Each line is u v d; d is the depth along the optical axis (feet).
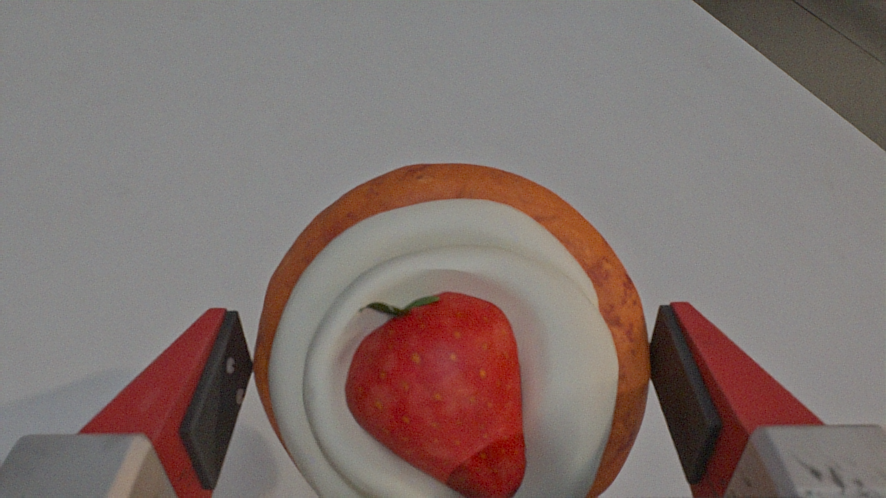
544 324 0.310
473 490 0.309
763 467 0.255
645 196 0.919
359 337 0.319
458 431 0.290
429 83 1.044
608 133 0.995
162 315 0.759
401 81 1.043
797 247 0.878
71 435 0.267
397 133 0.969
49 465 0.253
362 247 0.332
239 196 0.877
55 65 1.021
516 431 0.308
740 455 0.282
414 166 0.379
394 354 0.285
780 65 4.996
